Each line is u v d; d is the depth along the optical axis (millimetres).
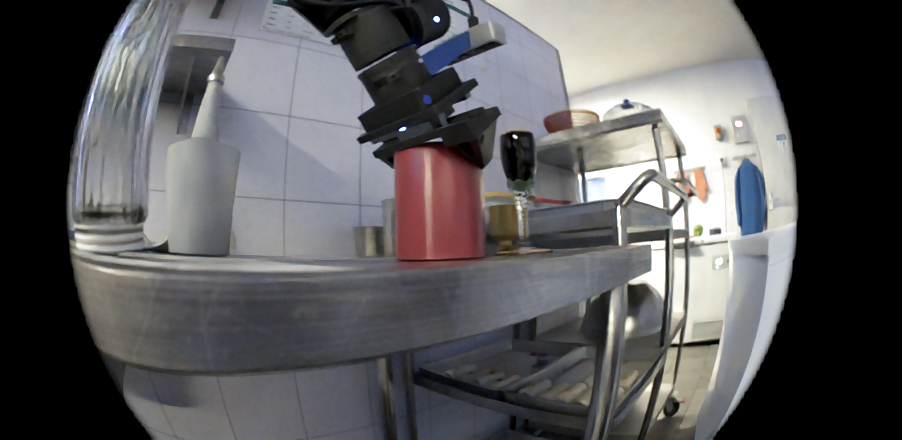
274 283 122
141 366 75
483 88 1285
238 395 617
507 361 1015
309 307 130
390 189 970
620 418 495
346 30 267
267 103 761
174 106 597
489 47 359
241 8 705
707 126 2426
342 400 790
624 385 603
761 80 1663
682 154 1246
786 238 406
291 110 802
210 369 98
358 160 915
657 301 1054
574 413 558
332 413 764
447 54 340
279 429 659
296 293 127
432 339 167
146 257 165
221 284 108
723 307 1752
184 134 614
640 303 1050
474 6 1337
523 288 217
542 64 1632
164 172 581
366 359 143
